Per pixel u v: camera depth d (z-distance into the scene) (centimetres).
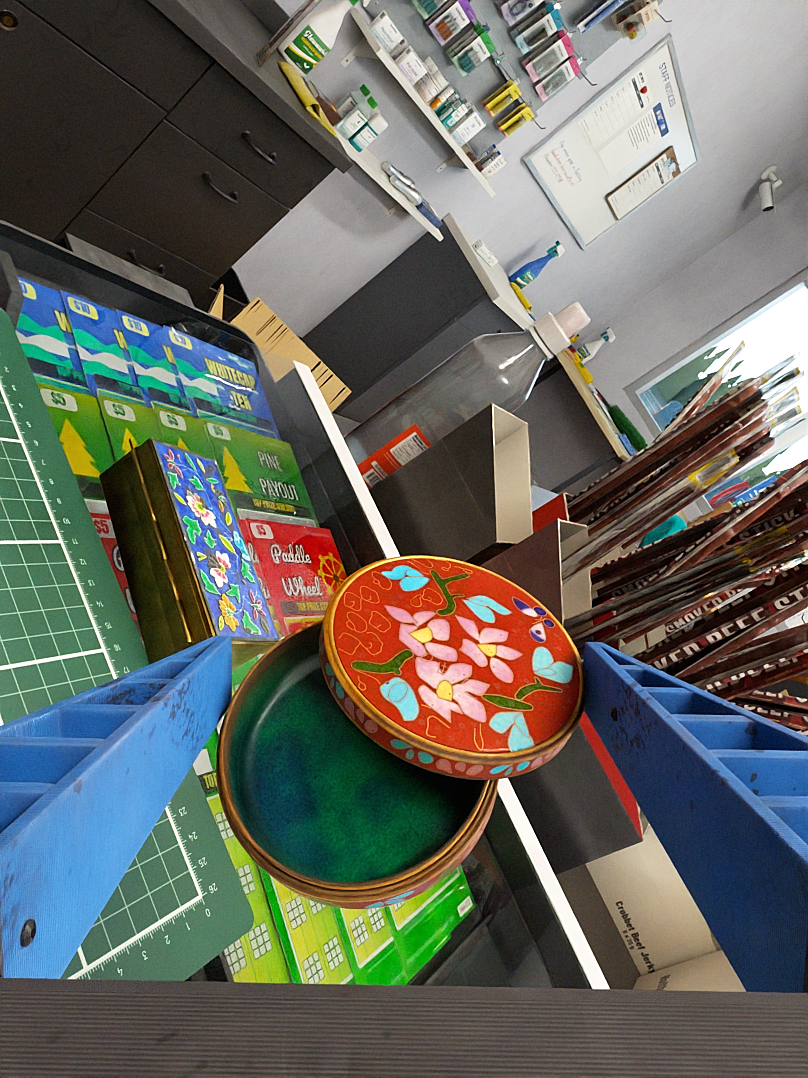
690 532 66.3
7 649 25.8
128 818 10.6
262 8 184.3
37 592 28.0
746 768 10.1
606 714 14.6
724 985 53.5
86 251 49.3
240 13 172.0
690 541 67.0
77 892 9.0
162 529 31.4
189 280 199.0
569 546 62.3
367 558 56.7
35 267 47.4
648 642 71.1
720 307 409.4
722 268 410.4
